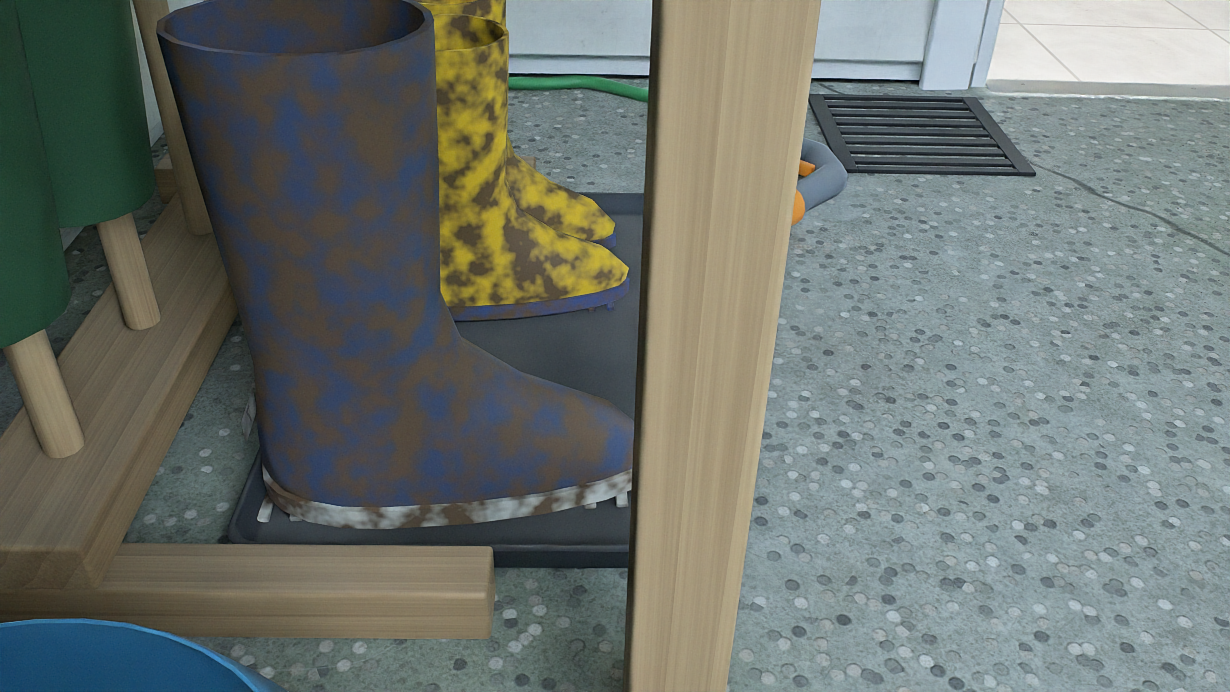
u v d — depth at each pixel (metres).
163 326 0.725
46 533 0.559
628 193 1.016
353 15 0.560
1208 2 1.697
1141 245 1.004
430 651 0.592
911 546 0.668
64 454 0.609
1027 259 0.977
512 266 0.832
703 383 0.357
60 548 0.552
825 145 1.109
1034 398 0.799
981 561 0.658
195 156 0.525
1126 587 0.642
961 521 0.687
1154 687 0.580
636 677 0.453
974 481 0.720
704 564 0.411
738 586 0.419
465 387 0.619
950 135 1.206
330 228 0.524
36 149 0.511
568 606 0.622
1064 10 1.633
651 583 0.417
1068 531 0.681
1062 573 0.651
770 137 0.304
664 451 0.376
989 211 1.056
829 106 1.269
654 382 0.357
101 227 0.674
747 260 0.329
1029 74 1.388
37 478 0.595
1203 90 1.350
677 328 0.344
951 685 0.580
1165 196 1.094
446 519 0.654
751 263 0.329
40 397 0.583
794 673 0.585
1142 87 1.352
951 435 0.761
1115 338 0.870
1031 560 0.659
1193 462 0.741
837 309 0.898
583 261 0.850
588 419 0.654
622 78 1.372
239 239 0.541
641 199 1.016
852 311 0.896
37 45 0.564
